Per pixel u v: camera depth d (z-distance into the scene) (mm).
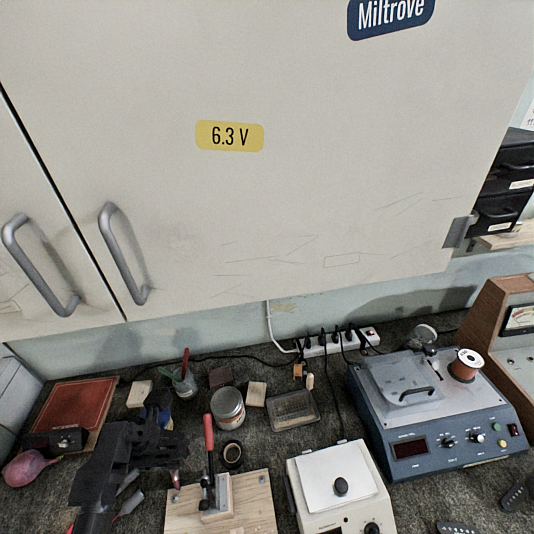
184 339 866
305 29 215
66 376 880
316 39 220
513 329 712
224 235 313
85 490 417
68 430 695
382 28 222
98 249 298
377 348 888
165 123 238
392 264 384
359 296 877
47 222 272
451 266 863
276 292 380
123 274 280
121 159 249
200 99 232
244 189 285
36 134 228
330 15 213
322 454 565
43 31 193
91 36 198
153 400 580
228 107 238
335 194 305
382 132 272
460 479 606
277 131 256
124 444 462
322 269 368
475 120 280
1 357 776
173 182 269
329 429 704
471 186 327
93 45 201
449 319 964
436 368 684
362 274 386
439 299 954
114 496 434
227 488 565
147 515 591
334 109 253
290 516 575
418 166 301
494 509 563
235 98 235
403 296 913
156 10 195
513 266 912
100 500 408
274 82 233
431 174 309
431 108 266
